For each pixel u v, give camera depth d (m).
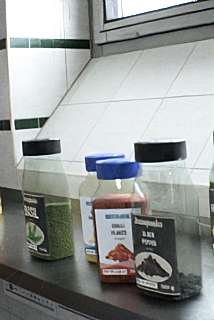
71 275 0.805
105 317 0.687
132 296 0.702
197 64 1.306
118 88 1.451
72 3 1.634
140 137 1.233
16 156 1.482
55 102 1.585
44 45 1.560
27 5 1.517
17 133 1.488
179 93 1.264
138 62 1.486
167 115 1.231
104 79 1.534
